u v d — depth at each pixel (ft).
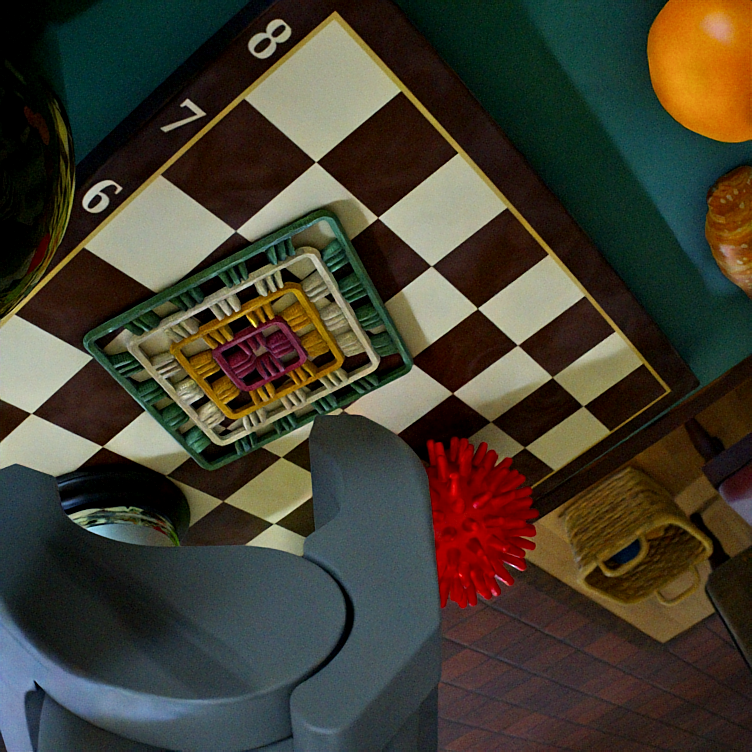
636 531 6.501
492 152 1.103
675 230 1.382
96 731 0.469
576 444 1.642
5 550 0.564
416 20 0.995
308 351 1.232
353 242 1.139
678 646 10.458
